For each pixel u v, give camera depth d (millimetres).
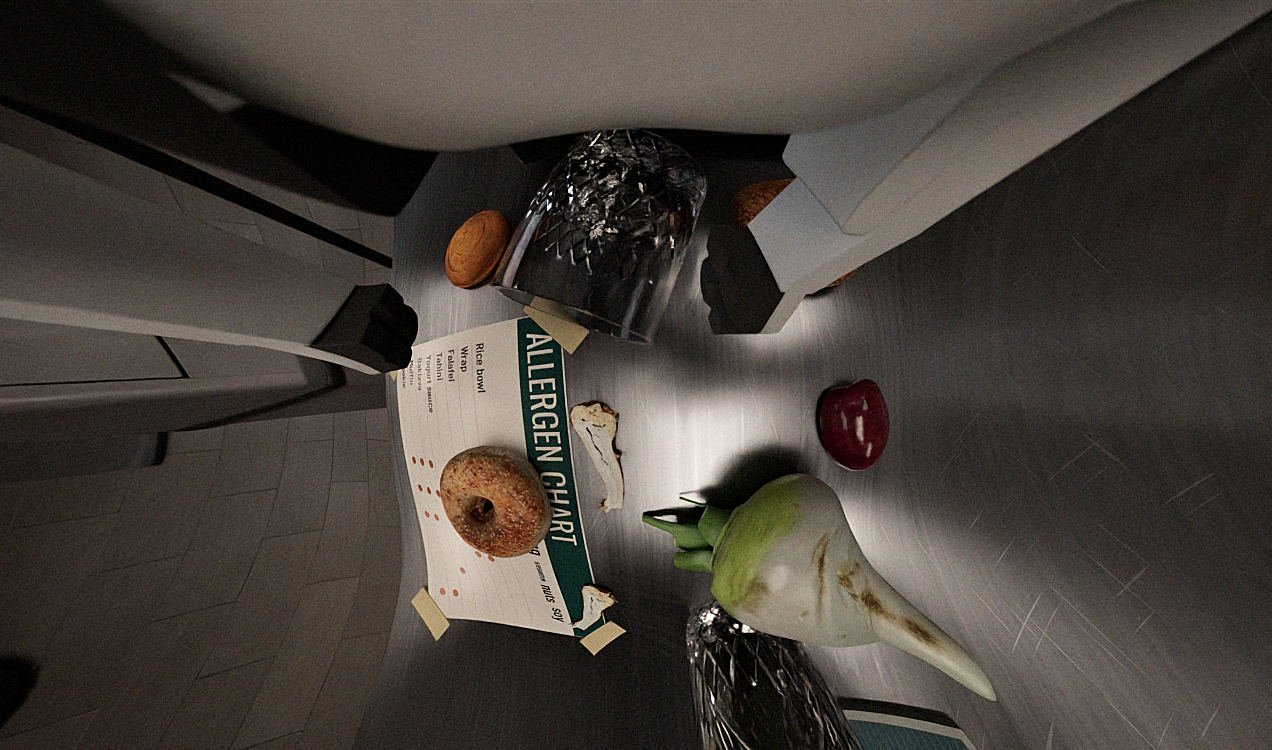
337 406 773
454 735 198
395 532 1347
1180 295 134
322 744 1344
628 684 174
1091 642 137
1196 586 134
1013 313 139
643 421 175
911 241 146
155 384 534
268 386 573
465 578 199
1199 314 134
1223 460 133
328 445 1447
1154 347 134
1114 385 135
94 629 1545
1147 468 134
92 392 518
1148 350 135
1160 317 135
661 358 174
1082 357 136
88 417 554
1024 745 141
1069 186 139
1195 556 134
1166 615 135
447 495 159
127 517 1569
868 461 124
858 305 152
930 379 143
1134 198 137
